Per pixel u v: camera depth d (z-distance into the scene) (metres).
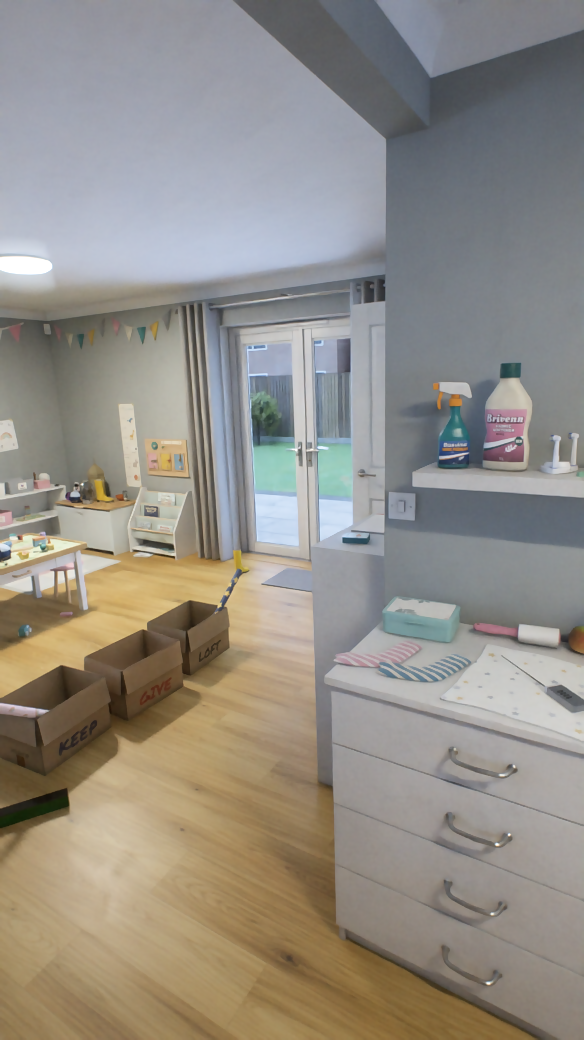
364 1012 1.434
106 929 1.680
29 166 2.096
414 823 1.372
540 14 1.252
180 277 4.296
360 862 1.492
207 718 2.732
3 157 2.008
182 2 1.234
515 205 1.377
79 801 2.208
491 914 1.271
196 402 4.885
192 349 4.778
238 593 4.365
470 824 1.291
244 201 2.580
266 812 2.117
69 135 1.854
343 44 1.068
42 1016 1.451
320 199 2.590
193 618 3.554
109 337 5.489
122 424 5.669
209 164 2.137
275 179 2.317
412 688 1.329
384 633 1.624
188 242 3.271
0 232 2.935
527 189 1.356
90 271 3.967
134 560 5.304
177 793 2.233
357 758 1.417
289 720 2.692
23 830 2.072
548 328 1.401
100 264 3.759
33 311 5.701
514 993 1.335
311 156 2.096
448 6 1.267
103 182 2.283
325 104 1.708
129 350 5.393
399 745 1.343
